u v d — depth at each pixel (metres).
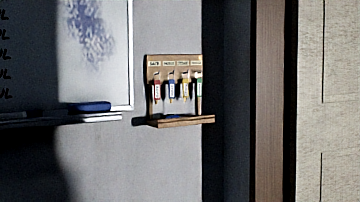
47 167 1.190
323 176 1.418
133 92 1.306
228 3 1.430
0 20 1.095
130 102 1.286
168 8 1.348
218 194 1.492
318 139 1.403
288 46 1.609
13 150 1.142
